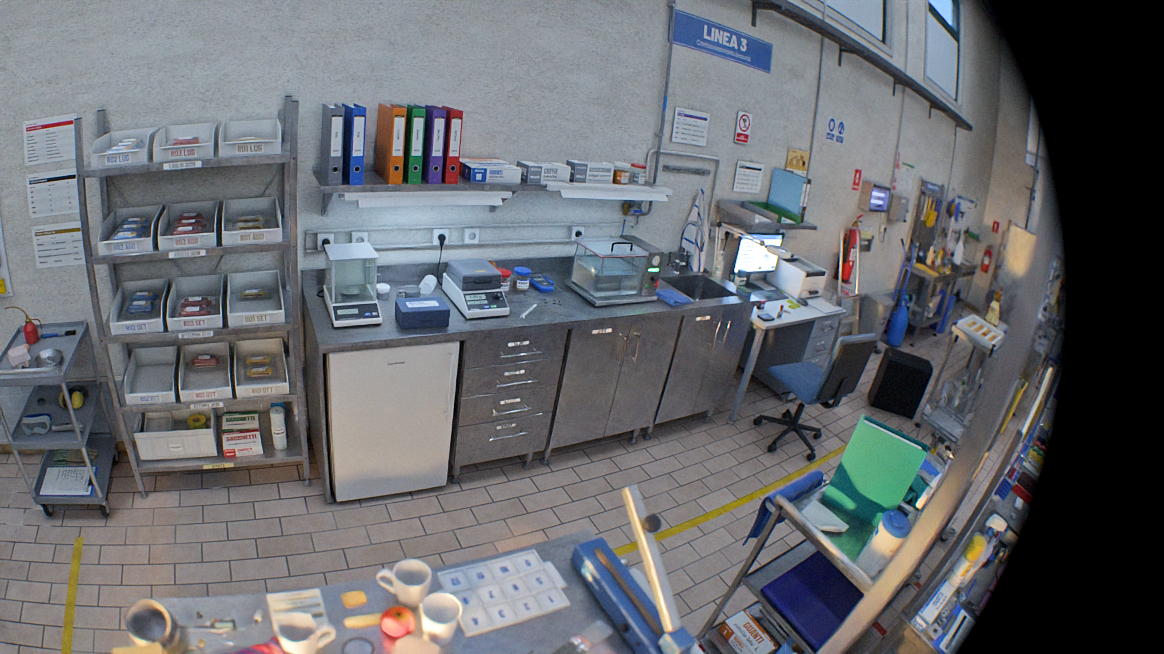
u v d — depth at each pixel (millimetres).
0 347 2178
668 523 2525
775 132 3316
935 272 4495
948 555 811
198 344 2556
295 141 2009
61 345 2075
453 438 2638
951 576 898
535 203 2911
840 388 2717
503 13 2440
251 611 1065
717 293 3186
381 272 2758
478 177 2458
